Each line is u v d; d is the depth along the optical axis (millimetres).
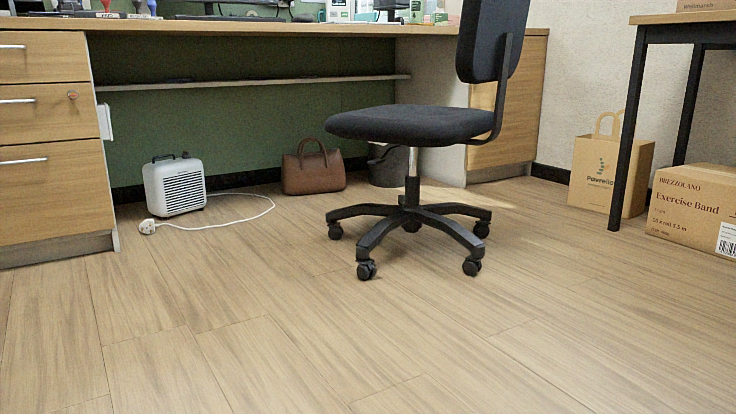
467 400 981
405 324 1252
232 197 2335
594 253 1677
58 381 1044
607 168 2027
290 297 1391
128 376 1059
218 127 2366
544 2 2463
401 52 2705
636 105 1736
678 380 1036
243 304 1355
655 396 989
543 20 2484
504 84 1428
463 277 1507
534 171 2664
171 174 1988
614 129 2115
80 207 1598
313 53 2515
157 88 2046
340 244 1767
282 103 2498
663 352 1131
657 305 1337
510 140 2516
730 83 1844
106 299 1386
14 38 1404
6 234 1513
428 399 984
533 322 1258
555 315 1290
